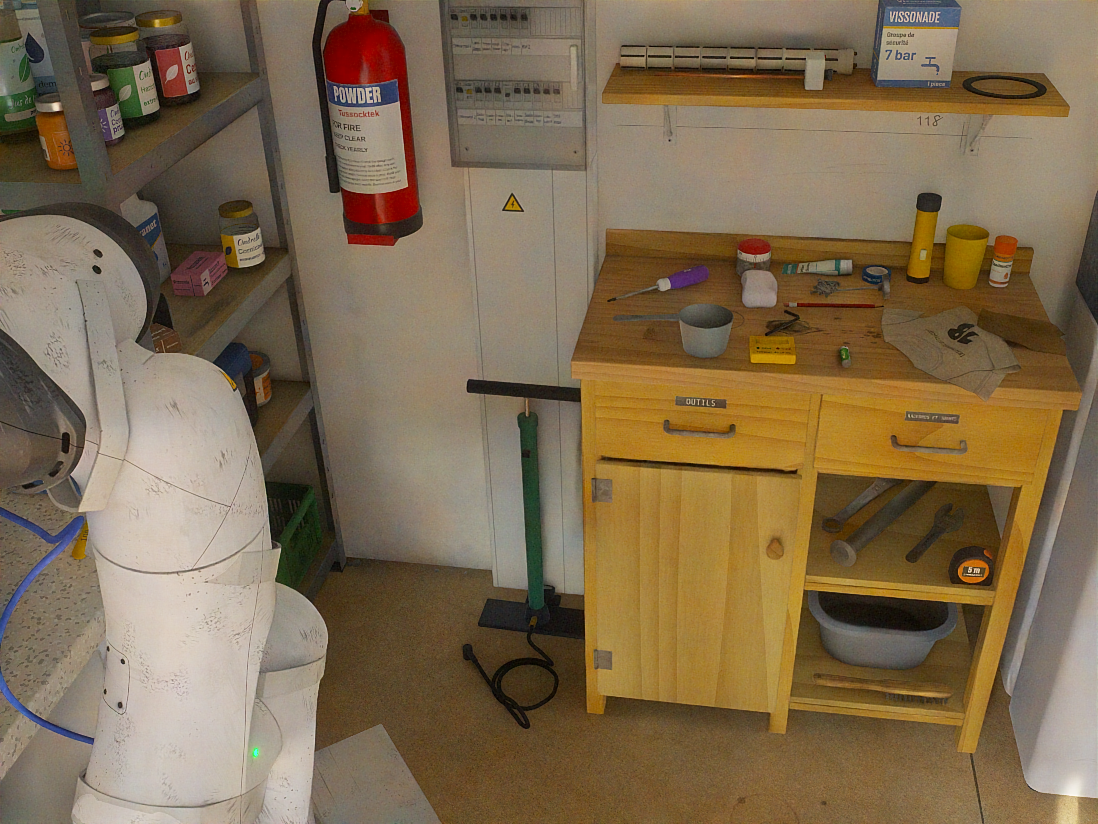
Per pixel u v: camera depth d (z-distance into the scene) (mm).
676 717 2254
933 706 2120
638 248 2141
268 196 2241
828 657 2242
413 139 2035
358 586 2630
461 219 2195
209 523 649
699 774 2128
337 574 2670
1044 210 1985
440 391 2420
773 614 2025
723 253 2116
